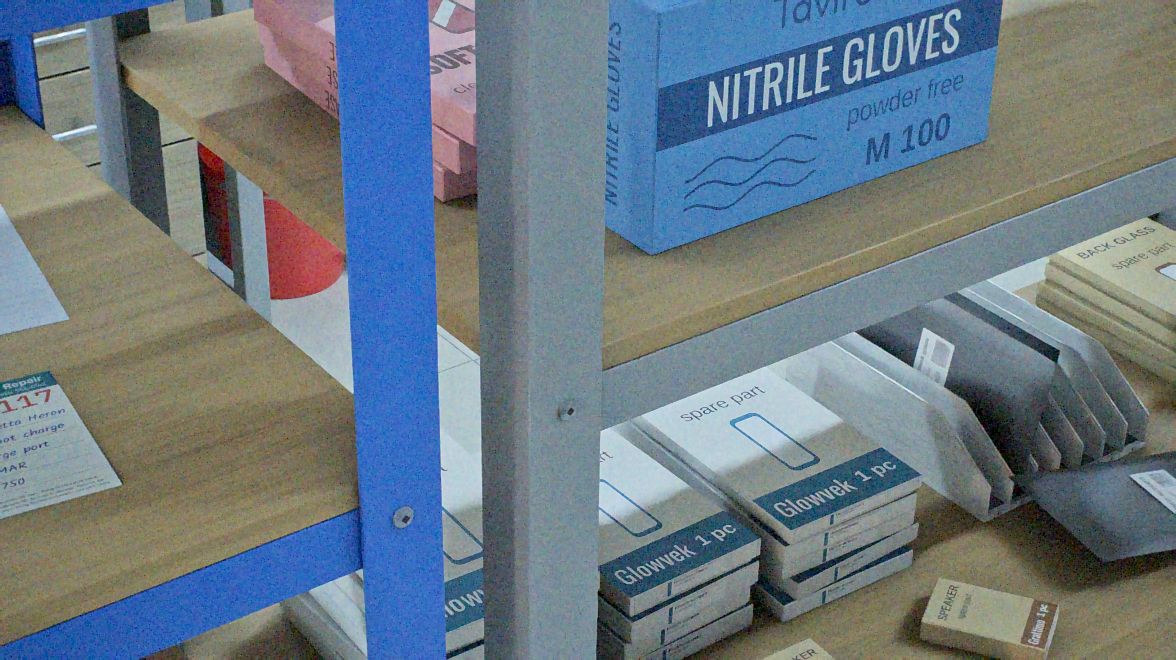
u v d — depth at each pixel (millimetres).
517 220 766
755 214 908
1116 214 988
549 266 775
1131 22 1113
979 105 968
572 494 836
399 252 729
